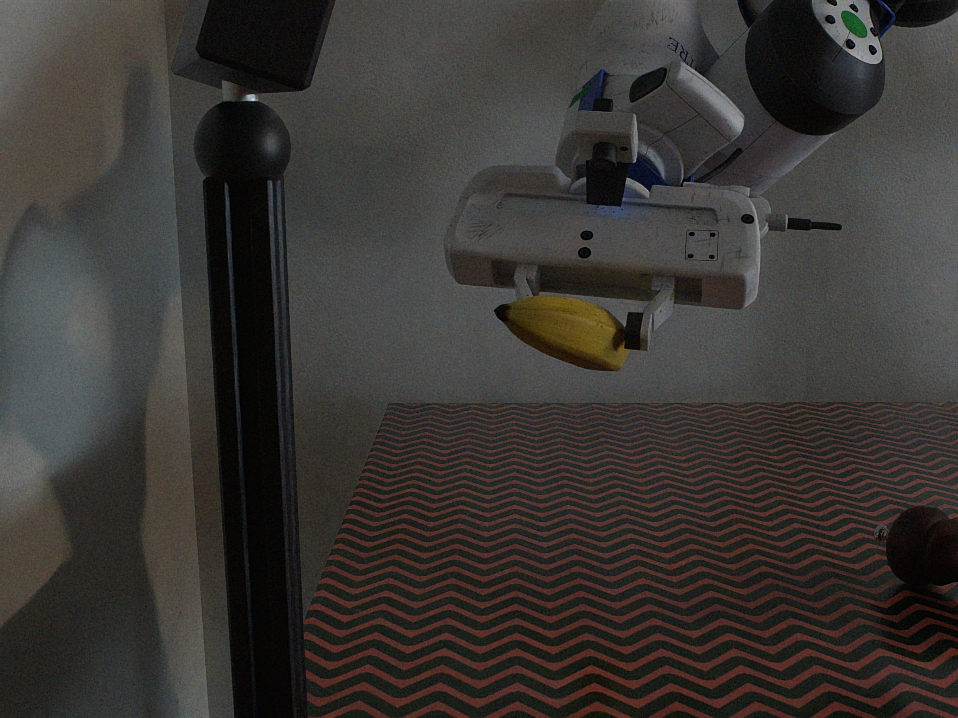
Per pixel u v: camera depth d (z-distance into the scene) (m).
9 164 0.951
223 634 1.502
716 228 0.753
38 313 1.009
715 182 0.877
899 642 0.642
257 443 0.360
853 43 0.787
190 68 0.329
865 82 0.797
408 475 0.938
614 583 0.726
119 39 1.198
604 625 0.669
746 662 0.622
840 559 0.759
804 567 0.747
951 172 1.331
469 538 0.803
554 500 0.877
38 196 1.007
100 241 1.151
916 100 1.316
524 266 0.762
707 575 0.736
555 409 1.131
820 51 0.784
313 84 1.350
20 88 0.970
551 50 1.327
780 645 0.641
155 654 1.317
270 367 0.350
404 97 1.347
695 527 0.819
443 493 0.895
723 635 0.654
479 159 1.357
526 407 1.139
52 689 1.037
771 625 0.666
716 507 0.858
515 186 0.792
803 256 1.360
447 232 0.776
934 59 1.306
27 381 0.987
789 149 0.840
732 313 1.379
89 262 1.123
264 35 0.260
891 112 1.321
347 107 1.353
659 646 0.642
